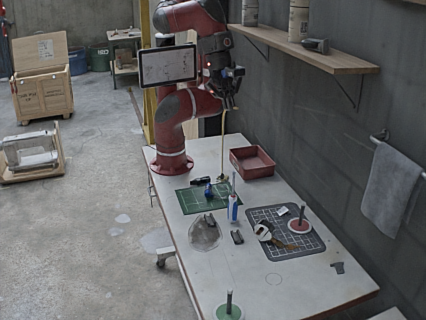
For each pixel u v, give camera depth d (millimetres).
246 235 1259
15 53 4117
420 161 843
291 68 1414
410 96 841
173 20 995
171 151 1590
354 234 1172
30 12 5753
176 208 1400
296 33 1145
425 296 856
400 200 832
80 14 6085
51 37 4212
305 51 1055
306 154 1417
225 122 2287
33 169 3094
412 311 909
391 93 908
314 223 1308
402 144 900
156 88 4847
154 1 4102
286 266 1121
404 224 928
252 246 1208
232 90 1075
